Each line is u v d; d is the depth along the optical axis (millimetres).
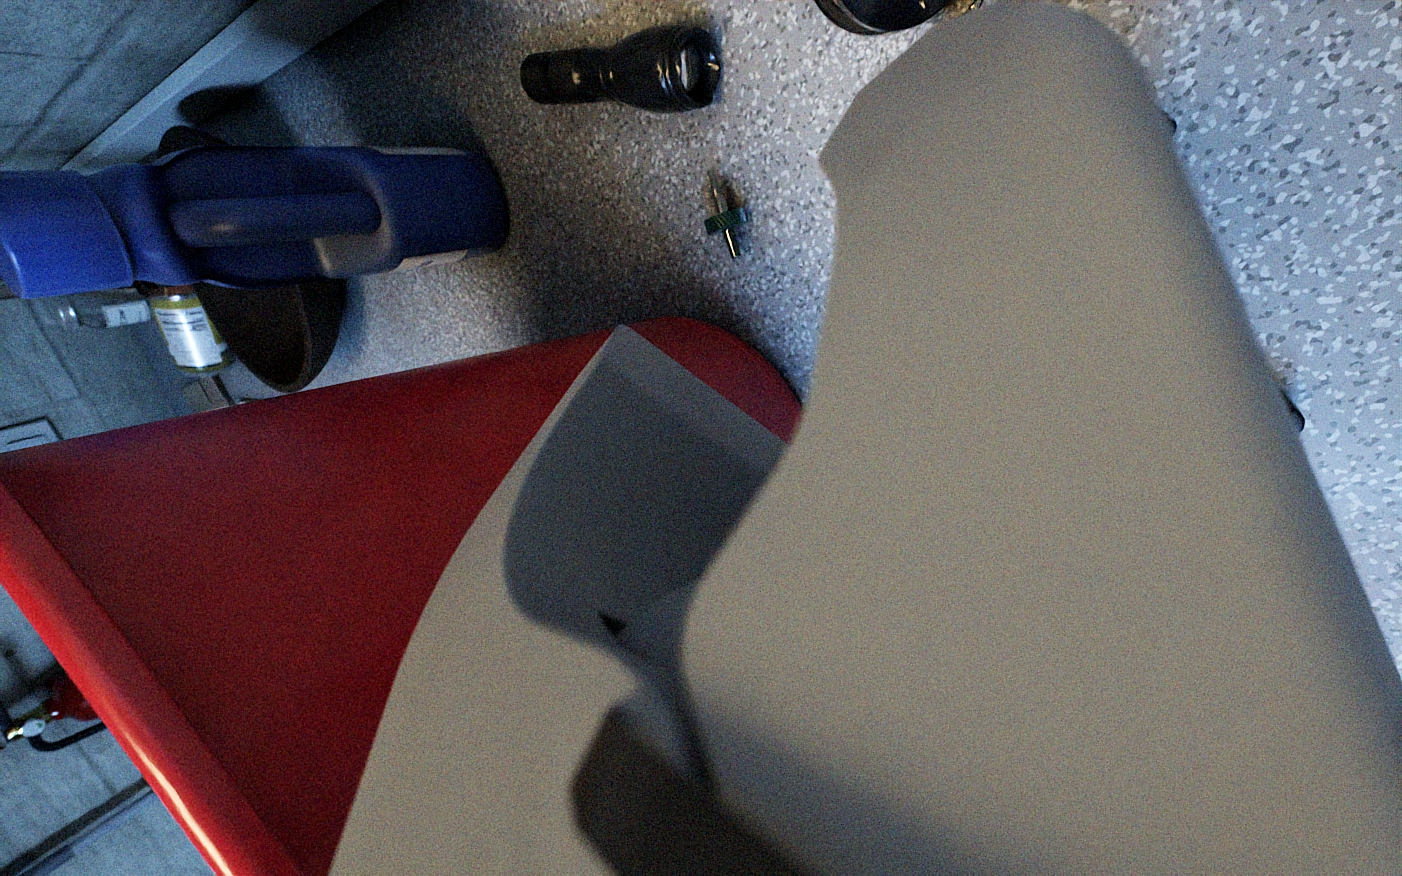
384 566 150
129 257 293
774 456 119
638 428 87
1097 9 221
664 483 86
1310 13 194
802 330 340
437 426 194
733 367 326
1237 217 223
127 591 120
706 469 95
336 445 172
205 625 122
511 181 417
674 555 80
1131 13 217
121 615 116
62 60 464
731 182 328
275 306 647
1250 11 201
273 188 348
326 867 117
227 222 300
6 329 943
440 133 436
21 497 130
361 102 470
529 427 212
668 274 376
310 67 487
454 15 385
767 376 343
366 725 130
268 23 419
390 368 614
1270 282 225
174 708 103
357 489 161
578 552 67
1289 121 206
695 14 302
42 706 953
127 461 148
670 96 291
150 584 122
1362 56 192
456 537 167
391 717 58
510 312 474
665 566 77
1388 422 223
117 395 1057
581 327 437
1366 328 216
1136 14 216
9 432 947
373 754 56
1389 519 234
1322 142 204
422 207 372
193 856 1208
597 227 391
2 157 695
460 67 400
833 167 51
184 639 119
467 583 62
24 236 260
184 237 306
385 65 439
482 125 410
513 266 451
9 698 978
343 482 161
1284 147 209
